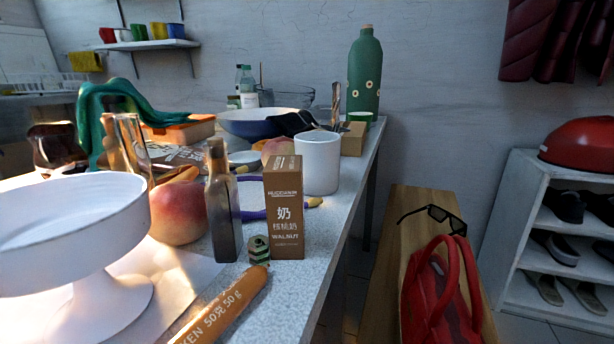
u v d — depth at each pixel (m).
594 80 0.909
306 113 0.730
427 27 1.015
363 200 1.393
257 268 0.234
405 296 0.456
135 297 0.220
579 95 0.937
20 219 0.200
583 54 0.894
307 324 0.210
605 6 0.744
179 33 1.297
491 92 1.022
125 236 0.176
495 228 1.122
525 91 0.985
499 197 1.118
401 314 0.469
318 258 0.278
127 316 0.206
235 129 0.648
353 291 1.143
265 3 1.191
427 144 1.175
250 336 0.196
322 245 0.298
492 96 1.026
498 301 1.019
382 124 0.978
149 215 0.206
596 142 0.773
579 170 0.805
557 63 0.835
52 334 0.192
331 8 1.105
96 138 0.584
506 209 1.039
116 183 0.232
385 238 0.777
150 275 0.257
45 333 0.196
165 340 0.195
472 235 1.260
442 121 1.119
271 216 0.254
